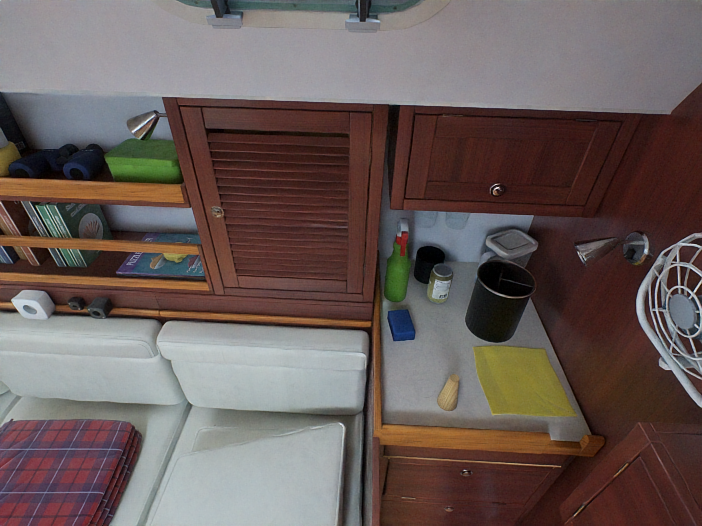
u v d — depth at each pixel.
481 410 0.912
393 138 0.915
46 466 1.116
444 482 1.053
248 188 0.915
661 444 0.508
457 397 0.896
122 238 1.310
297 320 1.155
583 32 0.561
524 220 1.241
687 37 0.559
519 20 0.550
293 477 1.039
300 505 0.988
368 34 0.583
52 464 1.120
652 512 0.500
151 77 0.683
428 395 0.941
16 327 1.150
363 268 1.033
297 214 0.951
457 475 1.023
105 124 1.115
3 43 0.632
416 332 1.096
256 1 0.537
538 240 1.189
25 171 0.963
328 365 1.136
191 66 0.656
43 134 1.143
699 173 0.627
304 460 1.076
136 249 1.051
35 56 0.654
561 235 1.053
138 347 1.137
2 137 1.002
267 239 1.007
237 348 1.119
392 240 1.317
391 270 1.118
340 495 1.025
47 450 1.151
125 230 1.349
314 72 0.655
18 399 1.433
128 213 1.304
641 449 0.525
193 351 1.128
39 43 0.629
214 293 1.130
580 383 0.932
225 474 1.043
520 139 0.800
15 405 1.396
